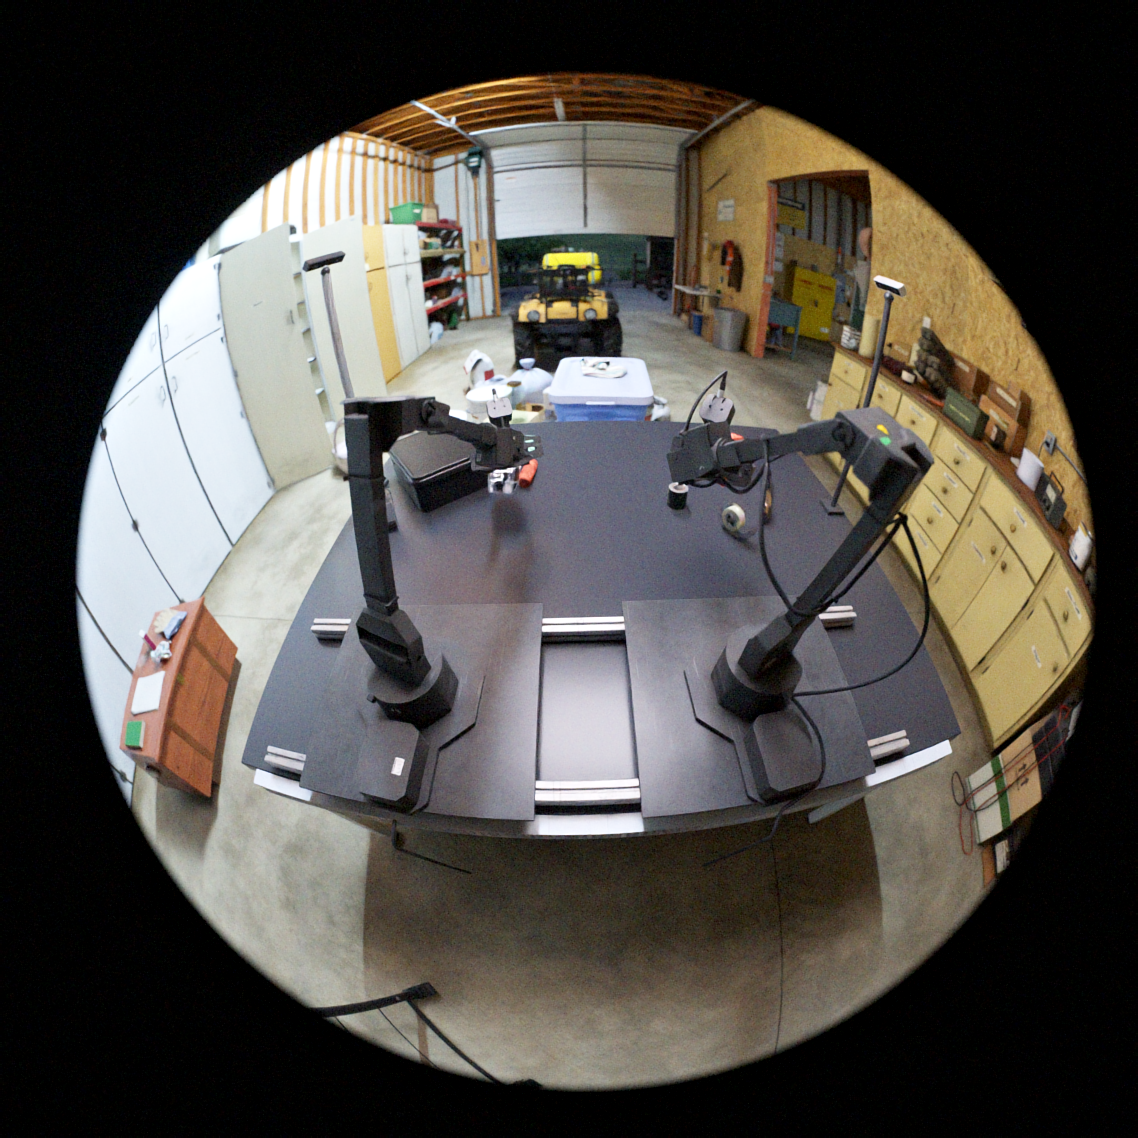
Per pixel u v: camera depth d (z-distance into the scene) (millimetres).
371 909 825
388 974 660
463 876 954
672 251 10700
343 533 955
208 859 736
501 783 505
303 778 477
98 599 777
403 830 1040
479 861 993
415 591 807
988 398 1179
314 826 994
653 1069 426
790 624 452
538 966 757
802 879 891
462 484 1018
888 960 541
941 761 1067
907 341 1900
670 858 1001
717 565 851
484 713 581
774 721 503
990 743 1030
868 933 672
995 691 1020
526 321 3601
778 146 2112
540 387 2645
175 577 1484
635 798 496
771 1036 453
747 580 819
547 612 766
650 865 989
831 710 561
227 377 1696
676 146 4066
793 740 480
